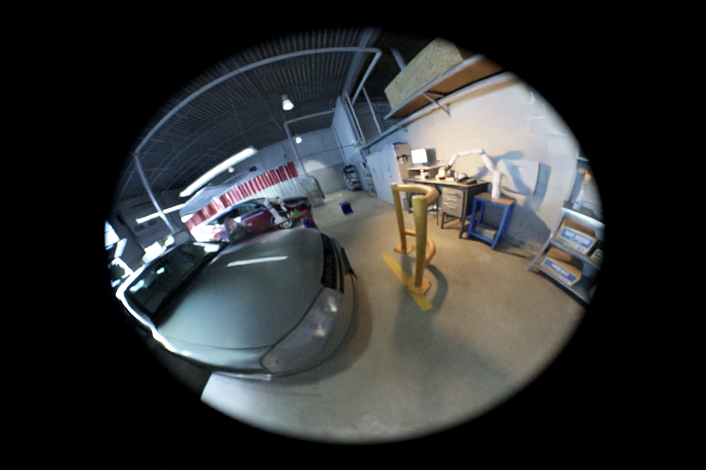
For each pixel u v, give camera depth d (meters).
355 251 2.048
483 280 0.932
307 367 0.347
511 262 0.918
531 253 0.838
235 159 1.720
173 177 2.974
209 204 4.771
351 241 2.359
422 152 1.768
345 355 0.711
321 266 0.795
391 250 1.839
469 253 1.310
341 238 2.561
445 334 0.663
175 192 3.995
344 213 3.789
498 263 1.001
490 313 0.632
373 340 0.801
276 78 1.363
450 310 0.831
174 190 3.896
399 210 1.389
